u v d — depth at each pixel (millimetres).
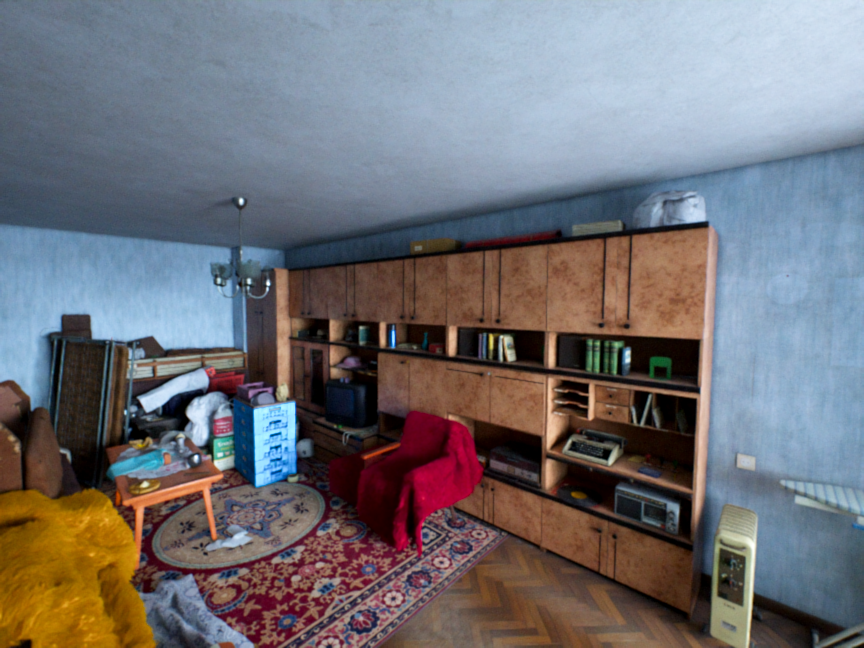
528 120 1714
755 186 2225
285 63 1315
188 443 3492
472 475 3008
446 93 1497
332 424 4236
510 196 2924
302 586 2424
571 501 2591
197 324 5448
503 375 2918
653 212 2328
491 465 3046
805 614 2152
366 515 3047
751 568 1873
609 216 2764
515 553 2765
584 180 2538
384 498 2872
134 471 2899
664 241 2174
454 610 2248
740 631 1911
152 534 2959
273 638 2047
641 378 2331
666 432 2558
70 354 3974
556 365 2782
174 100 1560
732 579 1918
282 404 3838
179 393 4582
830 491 1929
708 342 2224
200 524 3095
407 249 4152
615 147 2003
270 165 2291
